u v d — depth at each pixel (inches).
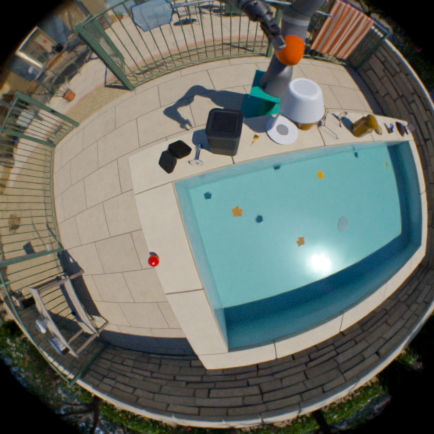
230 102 48.26
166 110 49.89
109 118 51.63
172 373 40.12
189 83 48.97
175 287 30.28
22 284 68.65
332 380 18.33
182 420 15.31
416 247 25.96
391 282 26.07
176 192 31.37
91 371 29.41
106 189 52.34
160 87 49.77
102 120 51.93
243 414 16.93
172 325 52.39
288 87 14.96
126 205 51.83
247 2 4.54
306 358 34.05
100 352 45.41
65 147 54.18
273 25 6.71
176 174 29.52
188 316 30.34
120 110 51.20
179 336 52.41
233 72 47.63
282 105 18.21
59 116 38.19
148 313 52.88
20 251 64.06
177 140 29.32
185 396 27.30
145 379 34.49
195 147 29.13
